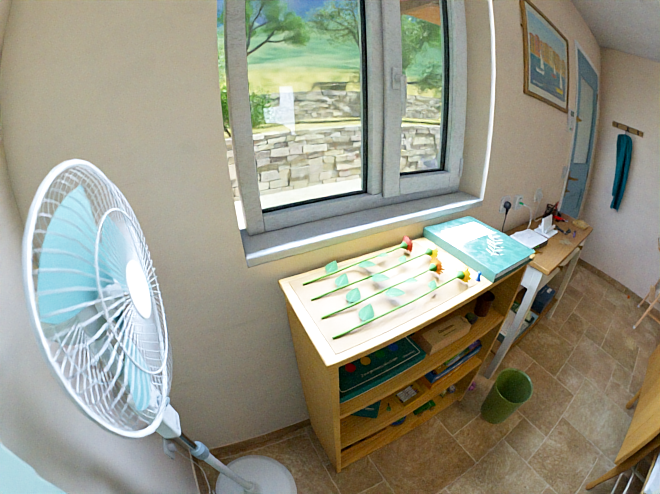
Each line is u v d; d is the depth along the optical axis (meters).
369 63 0.690
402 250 0.824
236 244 0.632
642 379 0.856
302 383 0.939
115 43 0.303
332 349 0.503
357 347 0.506
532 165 1.123
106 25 0.268
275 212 0.782
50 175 0.168
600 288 1.847
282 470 0.937
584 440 0.757
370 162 0.847
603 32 0.883
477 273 0.664
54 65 0.241
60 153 0.338
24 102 0.230
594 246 2.036
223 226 0.598
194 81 0.428
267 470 0.926
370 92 0.735
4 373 0.169
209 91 0.452
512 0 0.620
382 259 0.783
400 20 0.619
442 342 0.789
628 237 1.602
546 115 1.026
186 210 0.540
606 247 1.888
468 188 1.068
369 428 0.836
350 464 0.988
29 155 0.290
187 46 0.384
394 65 0.687
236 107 0.588
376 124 0.780
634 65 0.901
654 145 1.060
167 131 0.449
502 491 0.715
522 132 0.970
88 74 0.303
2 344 0.191
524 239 1.054
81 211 0.231
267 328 0.791
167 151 0.467
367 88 0.741
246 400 0.905
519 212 1.235
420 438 1.075
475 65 0.813
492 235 0.826
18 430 0.138
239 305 0.710
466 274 0.640
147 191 0.480
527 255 0.704
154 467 0.565
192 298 0.635
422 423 1.097
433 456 0.976
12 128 0.233
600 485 0.456
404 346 0.784
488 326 0.875
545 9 0.709
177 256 0.573
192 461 0.853
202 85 0.440
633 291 1.579
